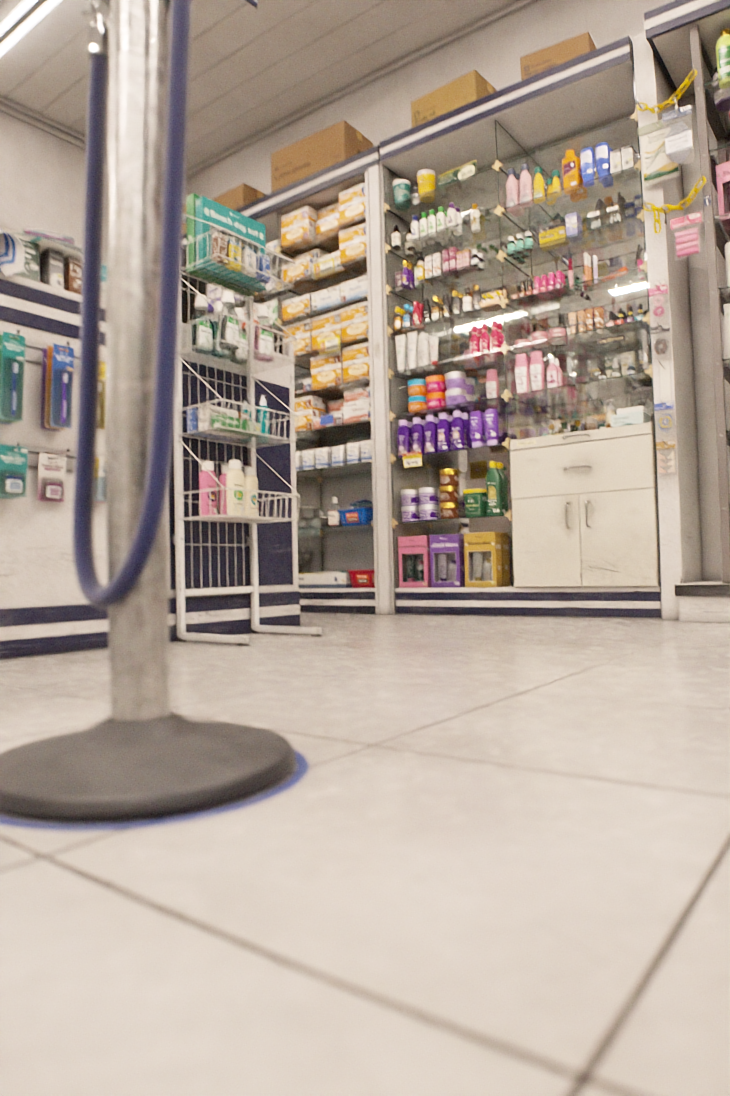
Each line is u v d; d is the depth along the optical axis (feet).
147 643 2.367
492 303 10.035
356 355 11.506
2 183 12.720
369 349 11.191
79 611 6.456
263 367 7.972
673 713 3.188
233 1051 0.982
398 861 1.651
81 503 2.487
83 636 6.479
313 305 12.067
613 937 1.270
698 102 8.057
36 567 6.156
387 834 1.825
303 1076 0.928
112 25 2.430
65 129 13.671
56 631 6.278
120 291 2.379
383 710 3.465
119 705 2.356
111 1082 0.915
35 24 10.931
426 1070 0.935
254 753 2.318
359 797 2.134
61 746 2.285
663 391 8.561
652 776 2.249
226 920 1.377
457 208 10.598
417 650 5.999
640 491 8.720
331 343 11.688
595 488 9.055
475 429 10.199
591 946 1.242
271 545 8.463
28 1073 0.929
